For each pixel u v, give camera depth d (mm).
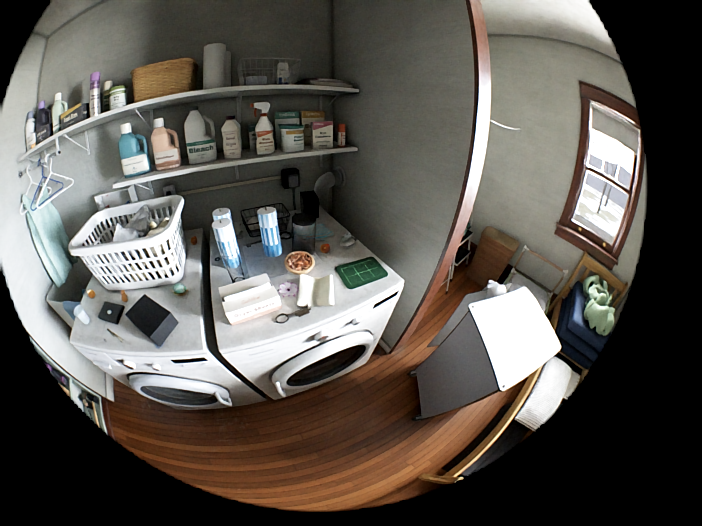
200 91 693
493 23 879
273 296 545
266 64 1025
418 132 748
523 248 1151
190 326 450
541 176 1051
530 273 1129
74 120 412
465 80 499
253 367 491
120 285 471
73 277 551
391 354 1082
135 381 252
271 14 905
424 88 665
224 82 784
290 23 977
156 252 543
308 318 540
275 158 952
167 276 621
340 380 924
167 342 366
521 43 838
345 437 492
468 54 450
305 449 405
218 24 802
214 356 425
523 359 246
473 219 1836
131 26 528
